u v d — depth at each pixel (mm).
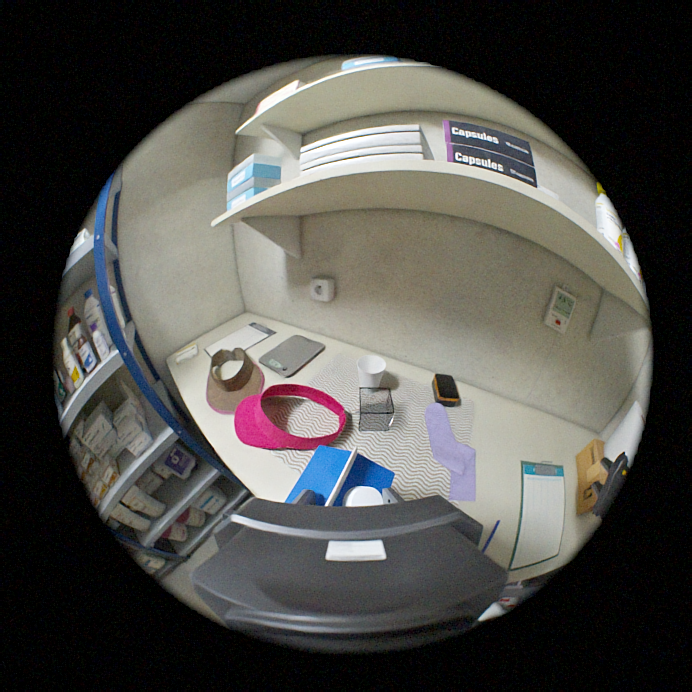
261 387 530
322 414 470
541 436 342
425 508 56
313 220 535
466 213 274
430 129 193
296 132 295
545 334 335
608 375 171
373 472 141
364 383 511
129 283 341
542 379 388
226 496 764
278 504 61
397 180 177
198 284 709
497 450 349
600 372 204
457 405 489
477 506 245
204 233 611
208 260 706
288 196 258
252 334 803
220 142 310
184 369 579
